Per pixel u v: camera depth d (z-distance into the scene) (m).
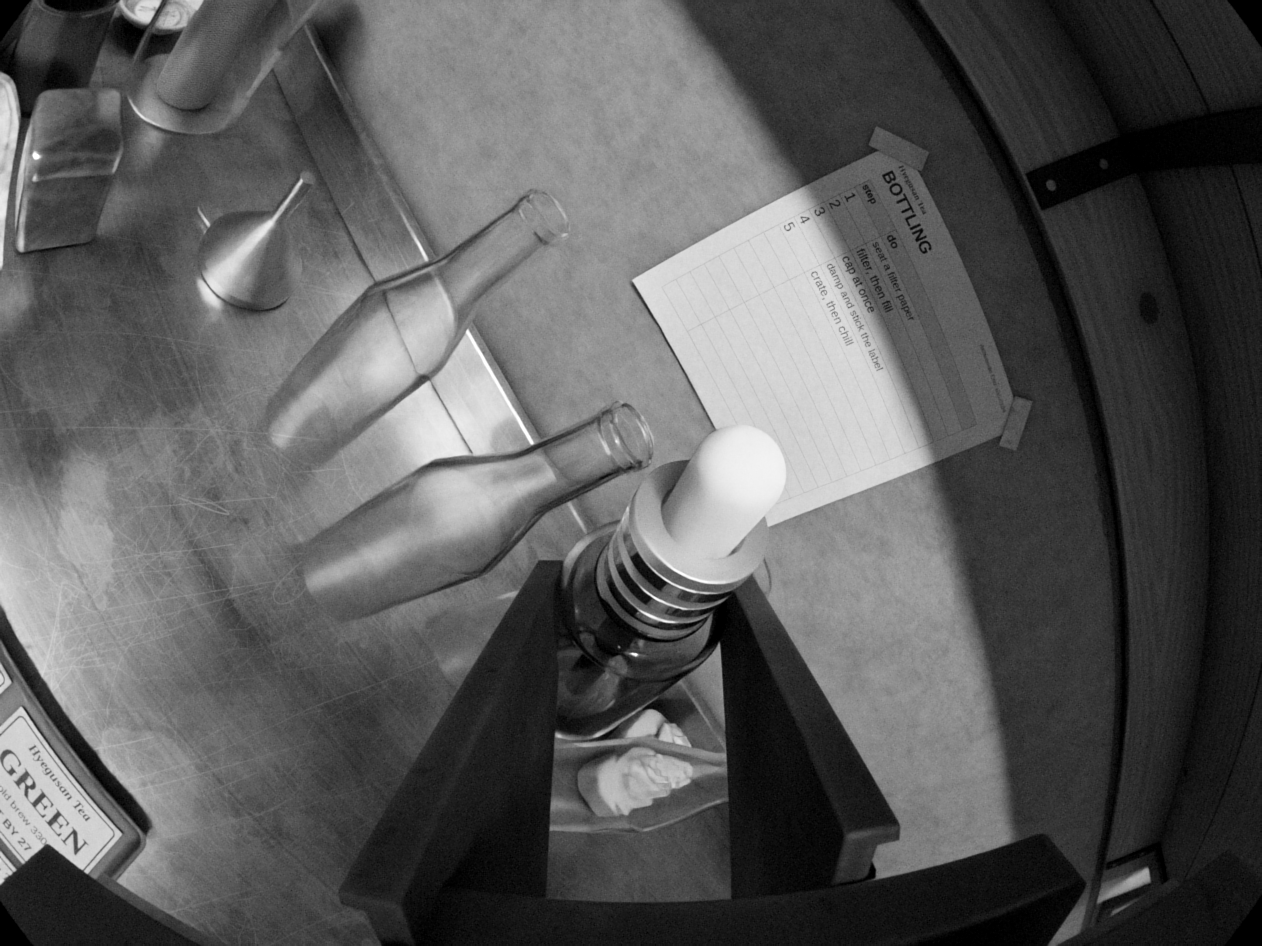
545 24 0.307
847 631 0.422
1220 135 0.106
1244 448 0.189
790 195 0.310
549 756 0.083
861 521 0.382
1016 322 0.290
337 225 0.401
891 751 0.457
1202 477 0.251
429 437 0.421
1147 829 0.367
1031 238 0.265
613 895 0.380
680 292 0.359
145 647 0.195
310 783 0.242
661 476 0.076
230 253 0.281
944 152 0.265
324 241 0.385
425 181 0.387
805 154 0.297
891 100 0.263
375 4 0.329
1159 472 0.267
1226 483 0.222
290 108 0.378
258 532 0.277
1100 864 0.428
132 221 0.236
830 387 0.351
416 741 0.312
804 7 0.253
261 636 0.256
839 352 0.340
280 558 0.284
